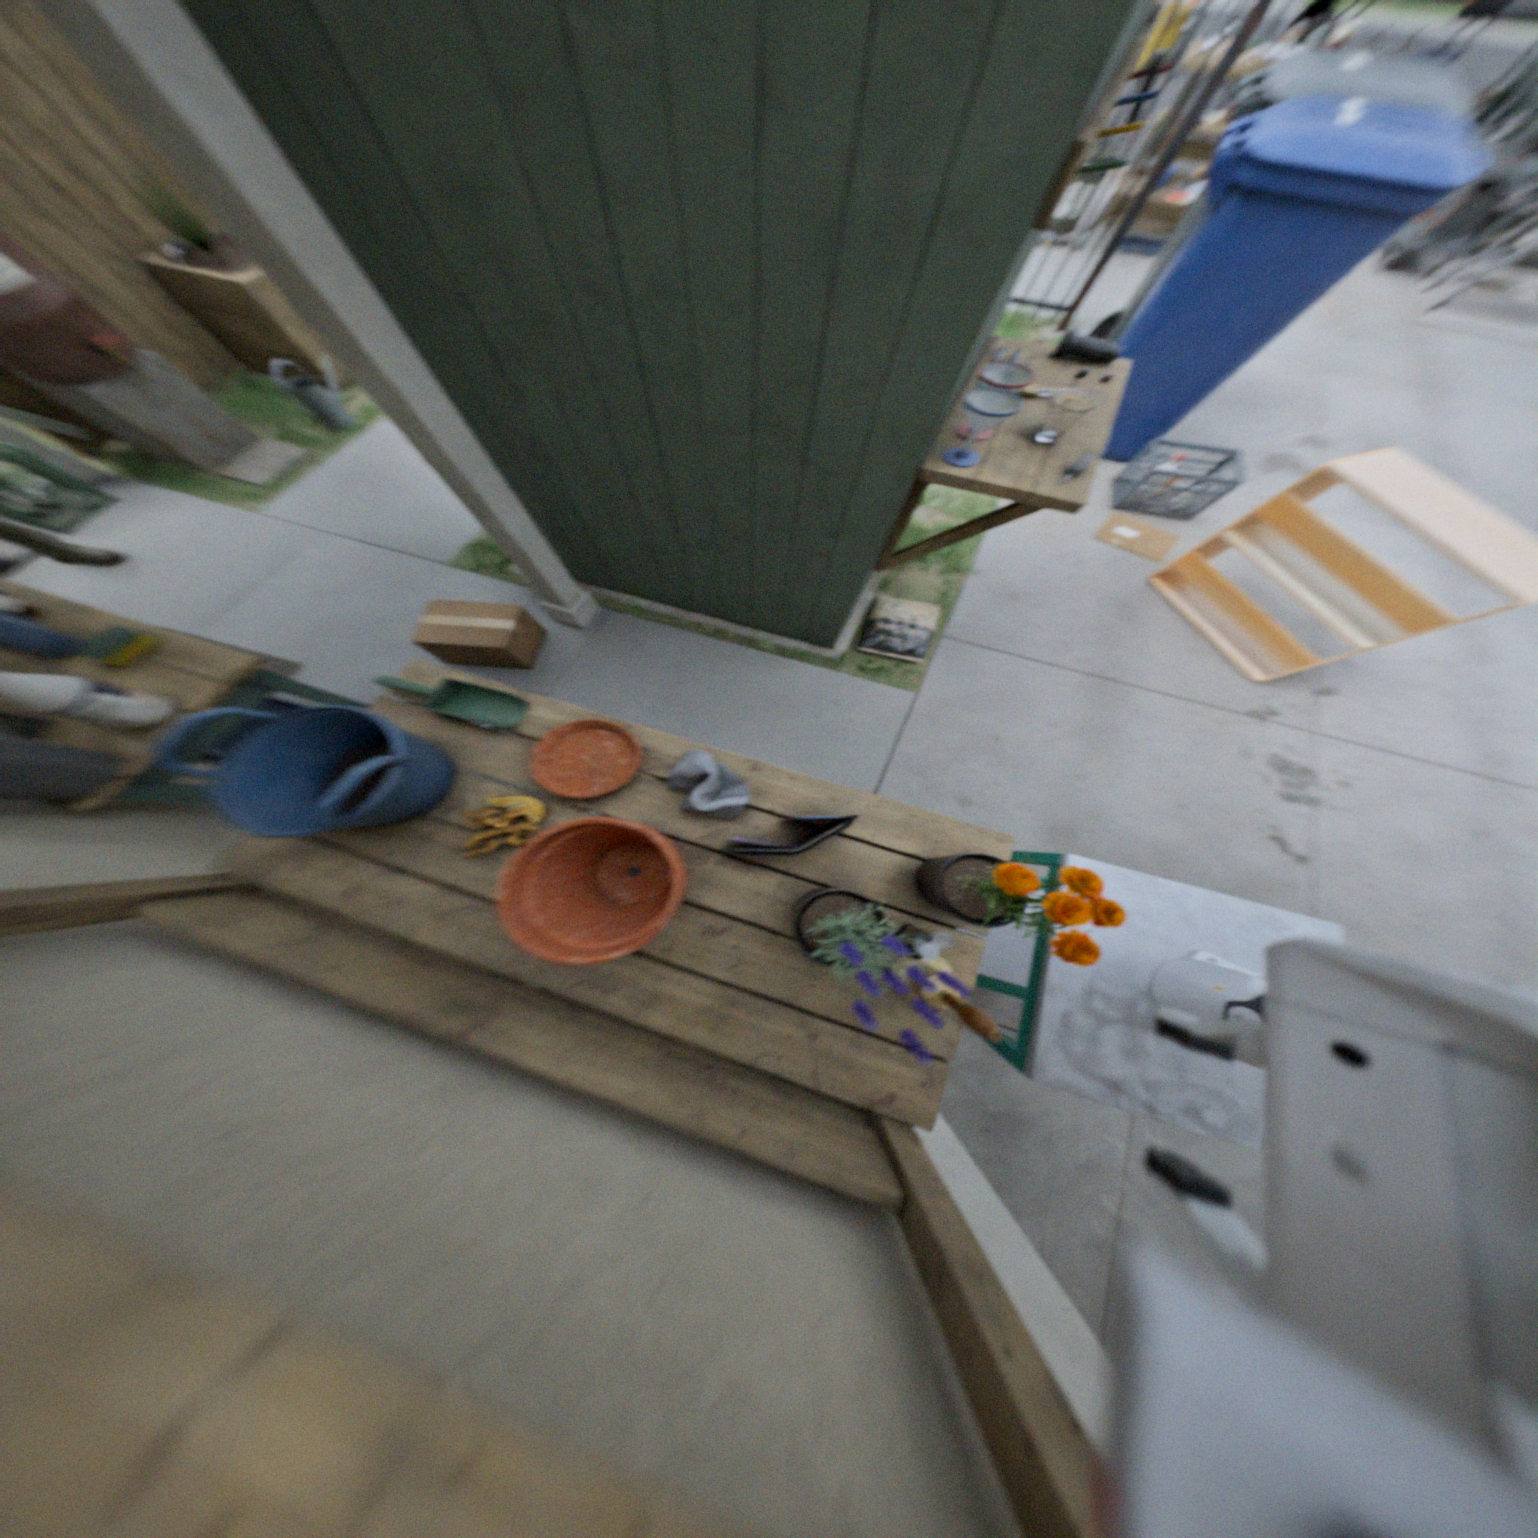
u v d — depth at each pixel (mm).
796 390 768
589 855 509
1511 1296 89
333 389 2066
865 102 459
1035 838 1411
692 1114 387
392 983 441
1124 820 1439
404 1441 98
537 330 806
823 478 929
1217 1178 1092
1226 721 1588
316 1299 226
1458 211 2627
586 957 367
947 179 491
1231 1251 134
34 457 1678
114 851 628
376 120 592
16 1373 95
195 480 1958
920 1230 339
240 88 602
